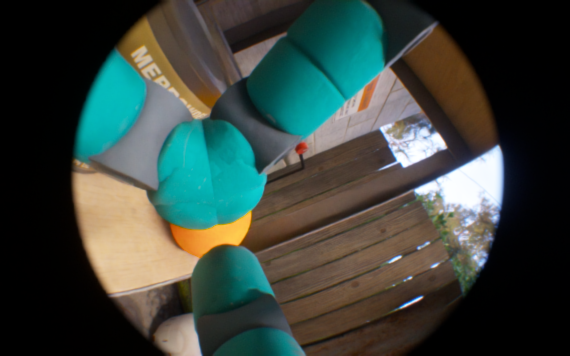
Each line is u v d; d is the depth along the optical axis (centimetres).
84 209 9.4
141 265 12.2
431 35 23.6
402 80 31.4
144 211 14.6
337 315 105.7
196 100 9.2
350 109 88.2
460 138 27.0
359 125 109.7
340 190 125.8
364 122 108.3
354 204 27.4
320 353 98.9
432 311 95.4
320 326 105.4
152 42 6.5
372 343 96.6
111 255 10.2
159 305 98.4
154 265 13.4
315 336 104.1
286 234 27.8
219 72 12.4
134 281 11.1
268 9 37.0
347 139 123.1
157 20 6.2
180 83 8.0
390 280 106.1
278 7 37.3
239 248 5.3
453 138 27.2
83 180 10.0
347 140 124.8
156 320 90.7
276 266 119.3
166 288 109.7
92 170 10.6
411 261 106.8
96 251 9.2
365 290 107.0
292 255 119.6
